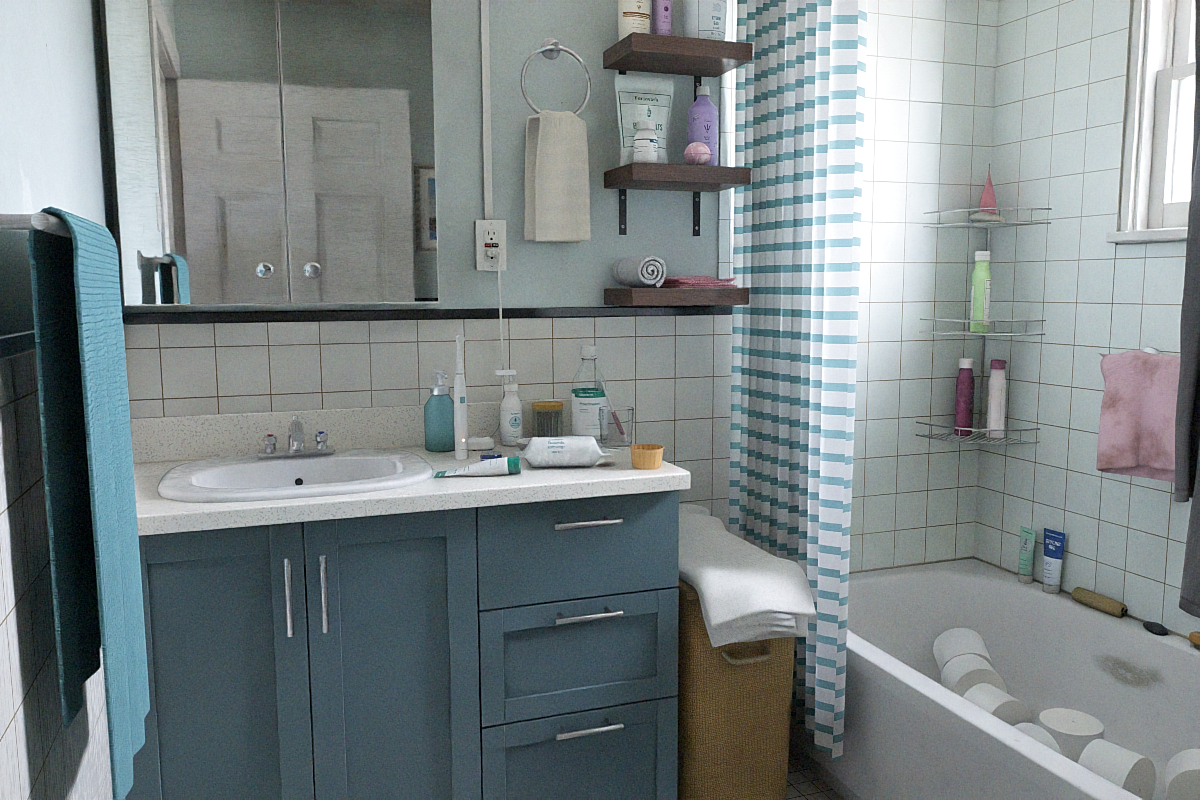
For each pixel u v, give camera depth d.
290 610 1.611
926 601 2.646
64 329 1.149
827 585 2.033
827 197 1.962
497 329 2.233
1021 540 2.579
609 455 1.904
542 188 2.179
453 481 1.787
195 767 1.637
